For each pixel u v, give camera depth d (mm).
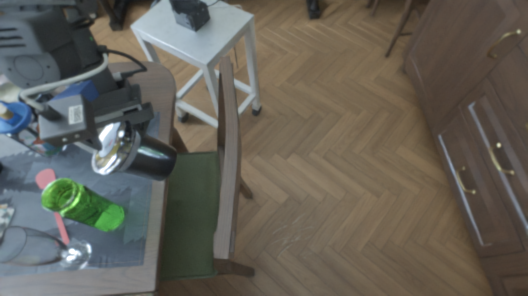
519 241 1007
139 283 601
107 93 370
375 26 2007
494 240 1129
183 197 968
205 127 1645
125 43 1956
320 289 1262
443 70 1354
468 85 1198
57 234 648
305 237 1363
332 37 1963
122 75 397
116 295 594
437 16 1369
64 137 282
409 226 1382
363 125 1641
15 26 259
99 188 696
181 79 1808
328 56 1884
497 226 1103
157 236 644
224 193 483
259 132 1627
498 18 1029
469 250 1329
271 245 1348
